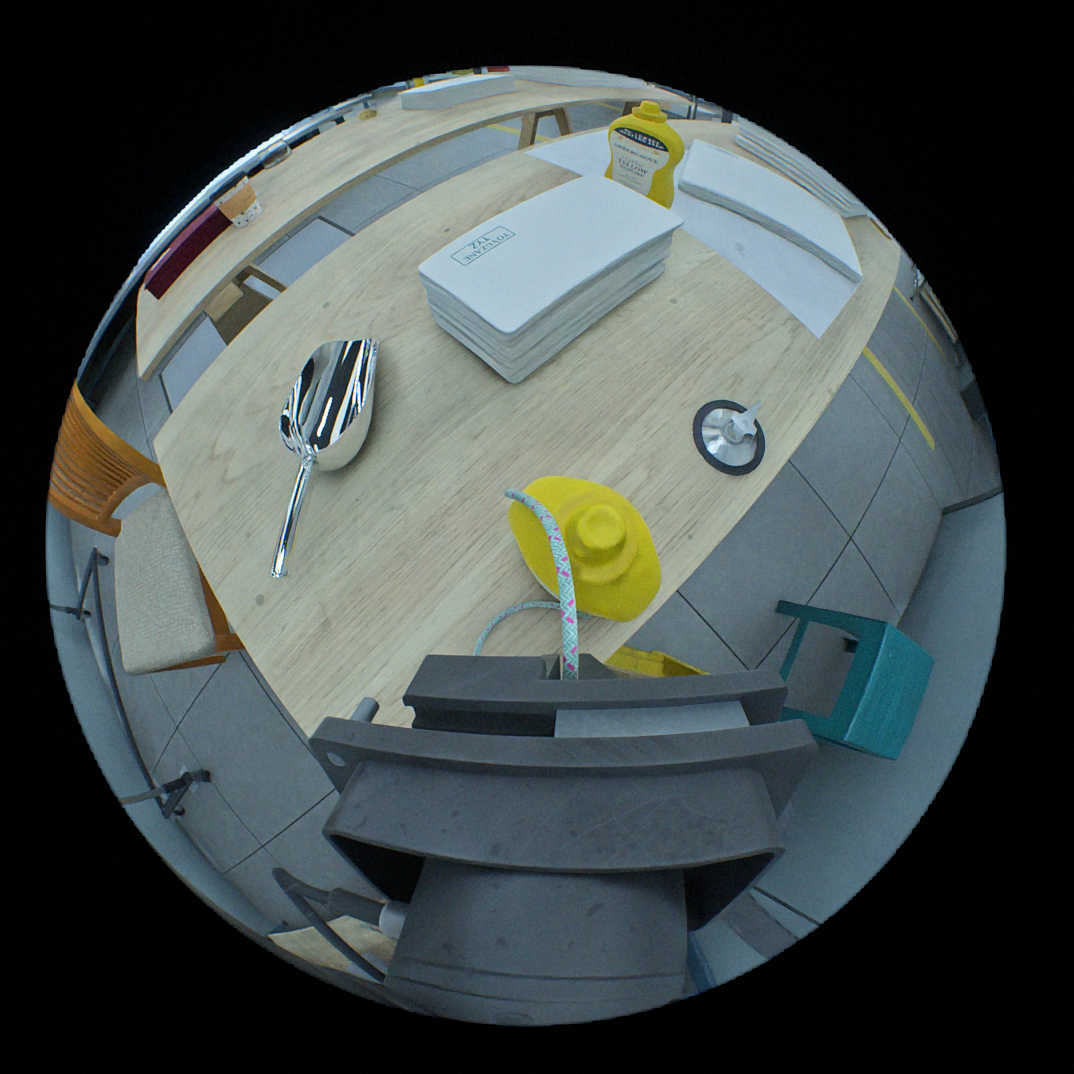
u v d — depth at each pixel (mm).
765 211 352
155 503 677
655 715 73
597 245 279
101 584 1185
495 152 1382
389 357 366
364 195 1378
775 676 74
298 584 339
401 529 341
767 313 355
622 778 61
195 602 658
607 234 281
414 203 403
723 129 444
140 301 457
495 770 65
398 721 319
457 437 349
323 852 997
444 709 88
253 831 1011
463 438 349
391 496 345
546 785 62
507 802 59
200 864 890
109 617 1158
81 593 1035
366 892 969
